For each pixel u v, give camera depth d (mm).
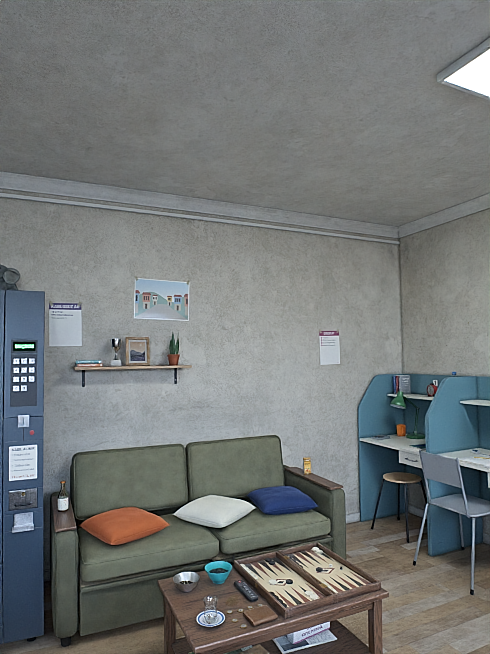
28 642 2295
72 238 3149
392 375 4220
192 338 3473
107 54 1799
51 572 2466
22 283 3002
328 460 3922
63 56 1804
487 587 2795
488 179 3135
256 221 3757
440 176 3083
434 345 3977
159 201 3395
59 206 3124
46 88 2019
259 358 3700
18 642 2294
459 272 3744
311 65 1887
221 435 3527
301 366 3860
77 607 2271
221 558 2596
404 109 2233
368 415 4079
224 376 3565
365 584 2020
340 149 2672
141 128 2398
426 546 3436
